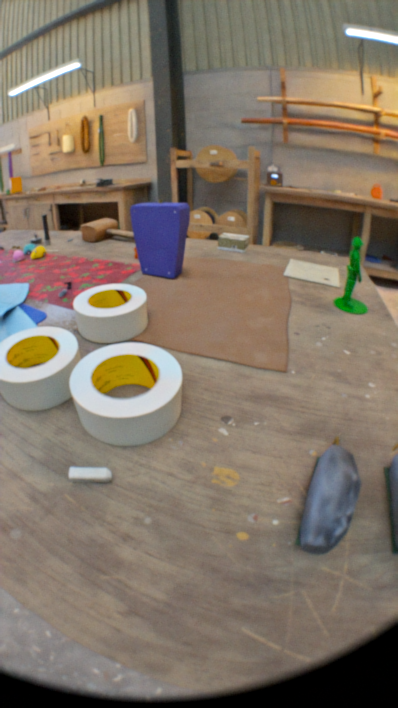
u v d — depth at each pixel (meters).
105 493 0.217
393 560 0.100
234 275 0.694
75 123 3.811
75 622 0.100
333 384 0.323
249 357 0.397
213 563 0.149
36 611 0.103
